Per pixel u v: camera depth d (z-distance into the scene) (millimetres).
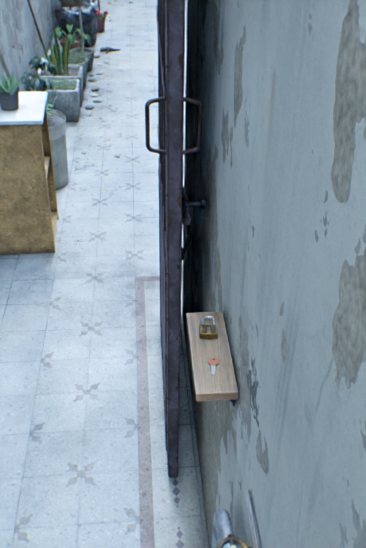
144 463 2292
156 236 3567
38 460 2284
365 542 564
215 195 1570
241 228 1189
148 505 2151
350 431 595
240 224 1199
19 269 3250
